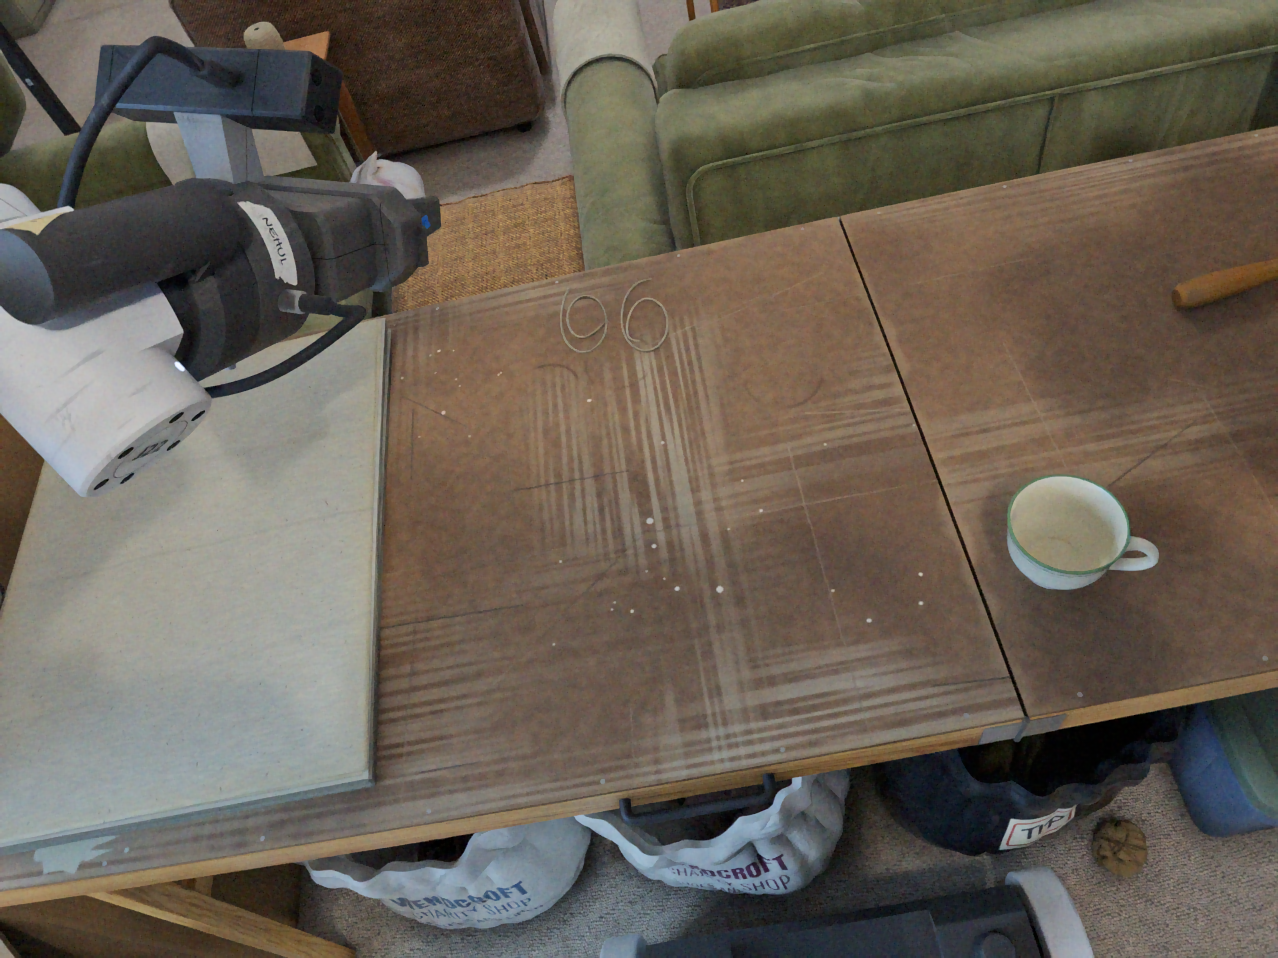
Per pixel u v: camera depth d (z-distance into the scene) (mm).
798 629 706
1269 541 679
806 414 821
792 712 670
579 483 821
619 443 839
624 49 1443
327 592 775
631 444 836
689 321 911
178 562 822
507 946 1300
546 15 2764
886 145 993
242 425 906
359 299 1517
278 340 460
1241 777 1008
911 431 791
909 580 713
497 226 1676
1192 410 754
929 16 997
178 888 919
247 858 692
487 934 1314
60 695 762
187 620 784
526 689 717
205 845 689
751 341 881
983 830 1129
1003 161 1029
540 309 957
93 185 1579
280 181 512
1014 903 1043
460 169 2385
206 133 420
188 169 1574
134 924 1021
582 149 1338
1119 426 758
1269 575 664
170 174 1575
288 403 912
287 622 765
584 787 666
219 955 1161
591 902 1315
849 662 684
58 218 318
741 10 1020
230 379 948
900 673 673
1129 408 766
